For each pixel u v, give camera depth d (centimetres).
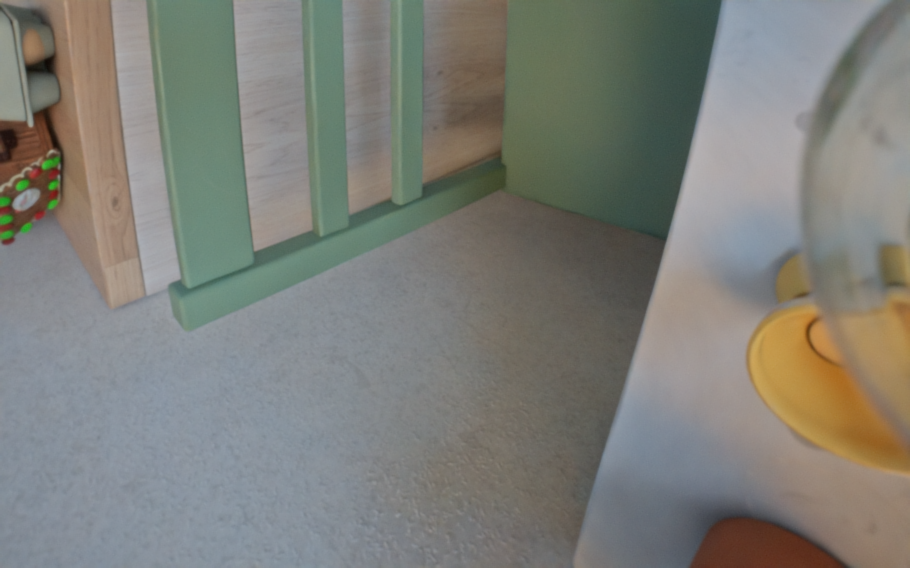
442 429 40.5
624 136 52.5
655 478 25.0
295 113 62.7
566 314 56.3
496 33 93.2
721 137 20.4
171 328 48.8
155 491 33.2
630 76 50.9
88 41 42.3
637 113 51.1
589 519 28.4
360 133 72.5
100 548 29.9
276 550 30.5
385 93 74.4
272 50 57.9
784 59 18.3
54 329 46.7
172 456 35.8
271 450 37.2
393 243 68.9
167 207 52.2
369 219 48.2
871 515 18.9
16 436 36.2
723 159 20.4
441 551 31.2
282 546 30.7
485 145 100.1
